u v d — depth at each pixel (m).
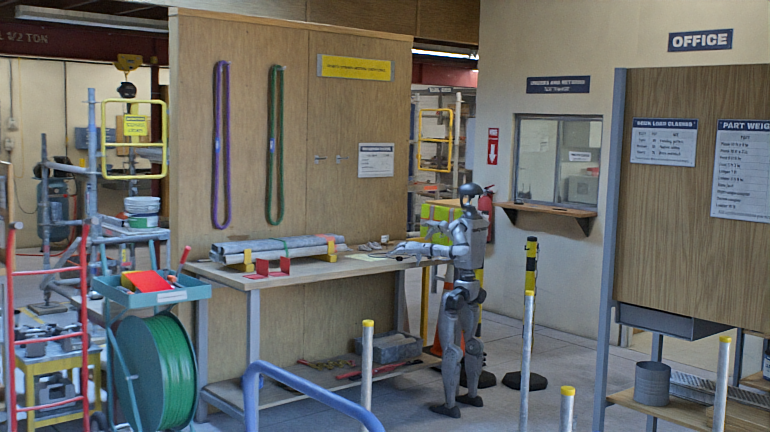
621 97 3.504
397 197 5.102
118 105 10.022
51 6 6.312
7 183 3.760
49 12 6.095
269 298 4.542
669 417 3.443
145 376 3.637
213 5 5.851
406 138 5.097
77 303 4.310
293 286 4.643
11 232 3.256
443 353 4.445
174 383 3.547
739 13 5.147
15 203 9.345
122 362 3.725
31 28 7.043
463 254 4.173
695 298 3.321
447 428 4.278
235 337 4.422
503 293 6.832
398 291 5.106
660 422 4.457
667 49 5.543
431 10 7.272
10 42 6.943
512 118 6.658
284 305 4.616
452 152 11.985
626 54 5.795
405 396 4.756
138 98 10.182
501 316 6.804
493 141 6.822
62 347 3.969
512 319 6.711
